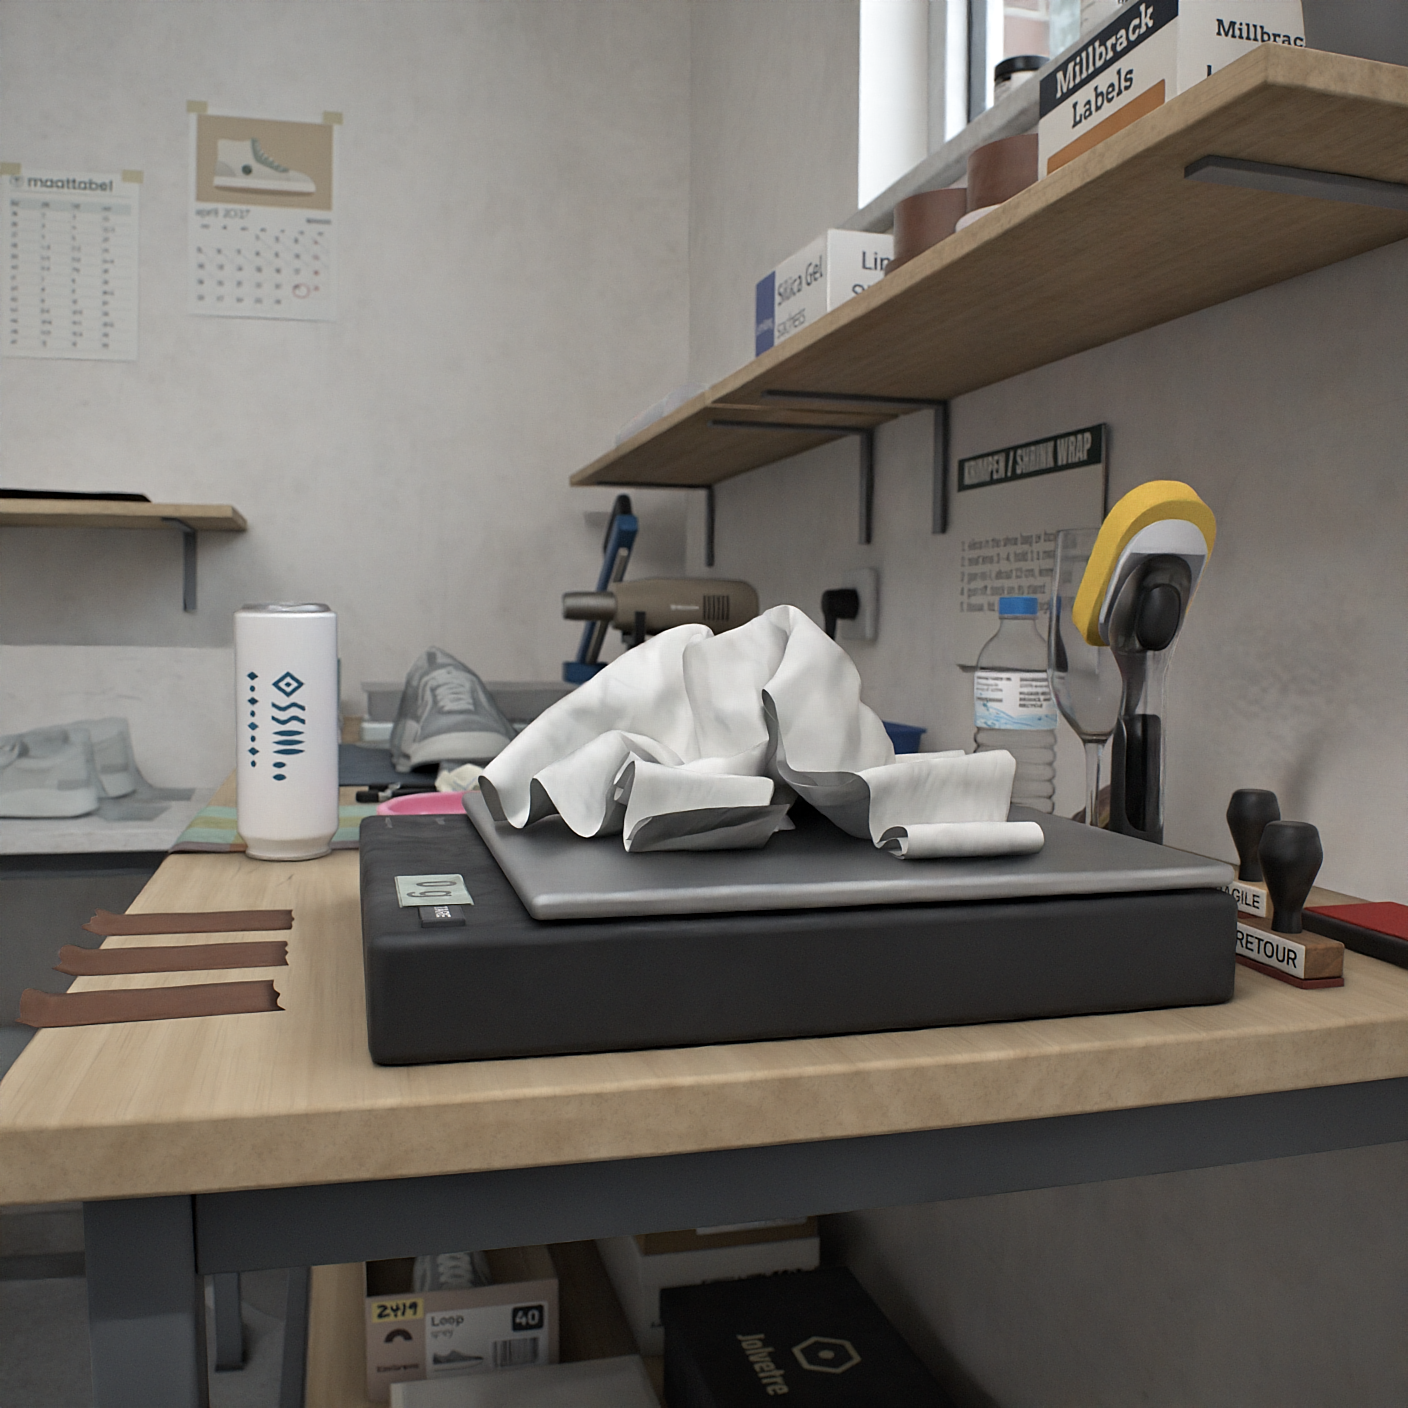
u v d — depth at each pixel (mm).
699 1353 1250
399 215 2192
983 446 1253
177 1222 437
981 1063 487
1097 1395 1057
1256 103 548
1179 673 957
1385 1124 568
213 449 2142
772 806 537
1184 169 629
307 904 729
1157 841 716
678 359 2329
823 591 1678
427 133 2195
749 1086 464
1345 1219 789
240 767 853
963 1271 1297
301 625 839
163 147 2091
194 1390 442
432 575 2245
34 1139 405
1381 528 763
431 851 628
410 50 2178
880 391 1269
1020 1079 491
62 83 2045
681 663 644
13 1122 404
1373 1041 533
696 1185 488
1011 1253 1201
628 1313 1529
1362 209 683
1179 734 958
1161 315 935
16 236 2041
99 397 2092
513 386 2259
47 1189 407
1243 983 584
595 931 479
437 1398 1290
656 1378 1414
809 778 582
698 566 2270
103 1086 438
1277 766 854
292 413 2170
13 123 2031
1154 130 602
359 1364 1428
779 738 570
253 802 848
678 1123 458
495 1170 468
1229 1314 896
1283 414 845
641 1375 1331
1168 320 950
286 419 2168
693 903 488
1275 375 851
